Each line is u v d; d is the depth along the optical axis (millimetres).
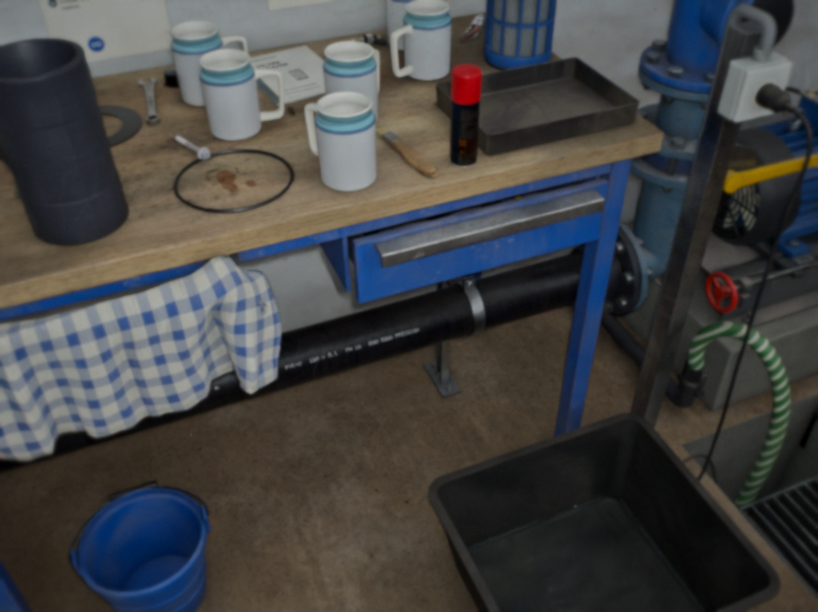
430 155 1252
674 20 1498
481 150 1258
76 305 1782
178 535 1601
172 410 1155
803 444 2109
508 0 1410
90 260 1049
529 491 1618
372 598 1567
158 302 1056
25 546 1662
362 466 1814
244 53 1261
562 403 1757
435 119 1344
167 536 1607
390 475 1794
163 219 1121
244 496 1753
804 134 1790
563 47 1878
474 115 1172
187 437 1883
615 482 1706
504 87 1414
